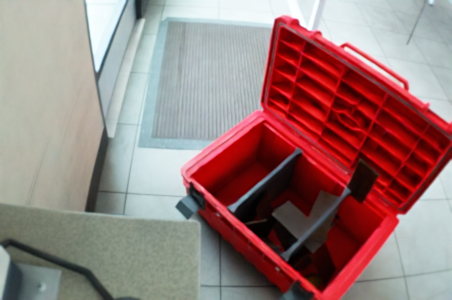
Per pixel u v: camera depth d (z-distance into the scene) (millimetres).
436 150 849
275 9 2245
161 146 1445
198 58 1822
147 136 1470
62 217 252
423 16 2561
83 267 223
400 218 1337
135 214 1244
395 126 896
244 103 1646
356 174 1005
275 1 2319
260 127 1243
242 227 988
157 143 1453
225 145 1155
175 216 1259
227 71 1779
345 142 1087
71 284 220
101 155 1322
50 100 793
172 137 1480
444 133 750
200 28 2004
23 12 591
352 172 1065
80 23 951
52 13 737
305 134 1141
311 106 1094
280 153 1260
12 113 600
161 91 1643
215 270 1146
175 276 235
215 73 1760
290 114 1181
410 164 893
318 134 1100
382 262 1208
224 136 1176
